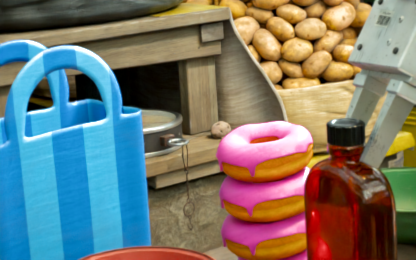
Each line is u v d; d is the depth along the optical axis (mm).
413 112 3668
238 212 958
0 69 2112
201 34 2407
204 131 2488
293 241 944
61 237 1509
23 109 1446
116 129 1565
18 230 1457
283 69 2567
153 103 2830
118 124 1567
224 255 1077
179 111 2715
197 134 2473
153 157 2275
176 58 2383
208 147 2335
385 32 783
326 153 2614
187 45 2398
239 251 961
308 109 2534
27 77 1446
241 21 2604
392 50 758
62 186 1503
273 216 942
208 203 2395
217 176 2415
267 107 2522
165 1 2367
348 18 2606
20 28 2192
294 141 955
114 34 2239
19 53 1603
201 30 2405
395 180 1176
